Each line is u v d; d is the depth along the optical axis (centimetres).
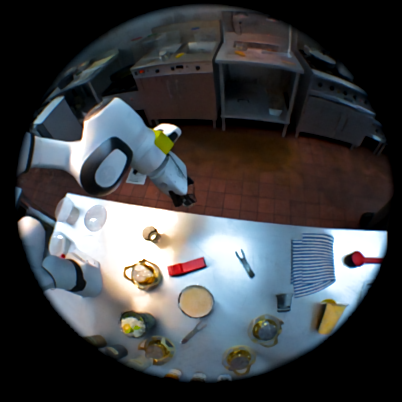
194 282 57.4
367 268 49.1
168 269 56.3
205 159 193.5
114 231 68.4
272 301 51.6
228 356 42.6
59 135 172.4
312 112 153.8
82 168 26.9
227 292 54.9
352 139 162.7
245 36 157.5
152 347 42.1
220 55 136.3
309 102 145.0
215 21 137.9
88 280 52.1
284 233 62.0
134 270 54.9
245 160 188.1
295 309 48.8
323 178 169.9
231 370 36.5
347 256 53.8
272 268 56.9
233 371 38.0
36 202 195.2
